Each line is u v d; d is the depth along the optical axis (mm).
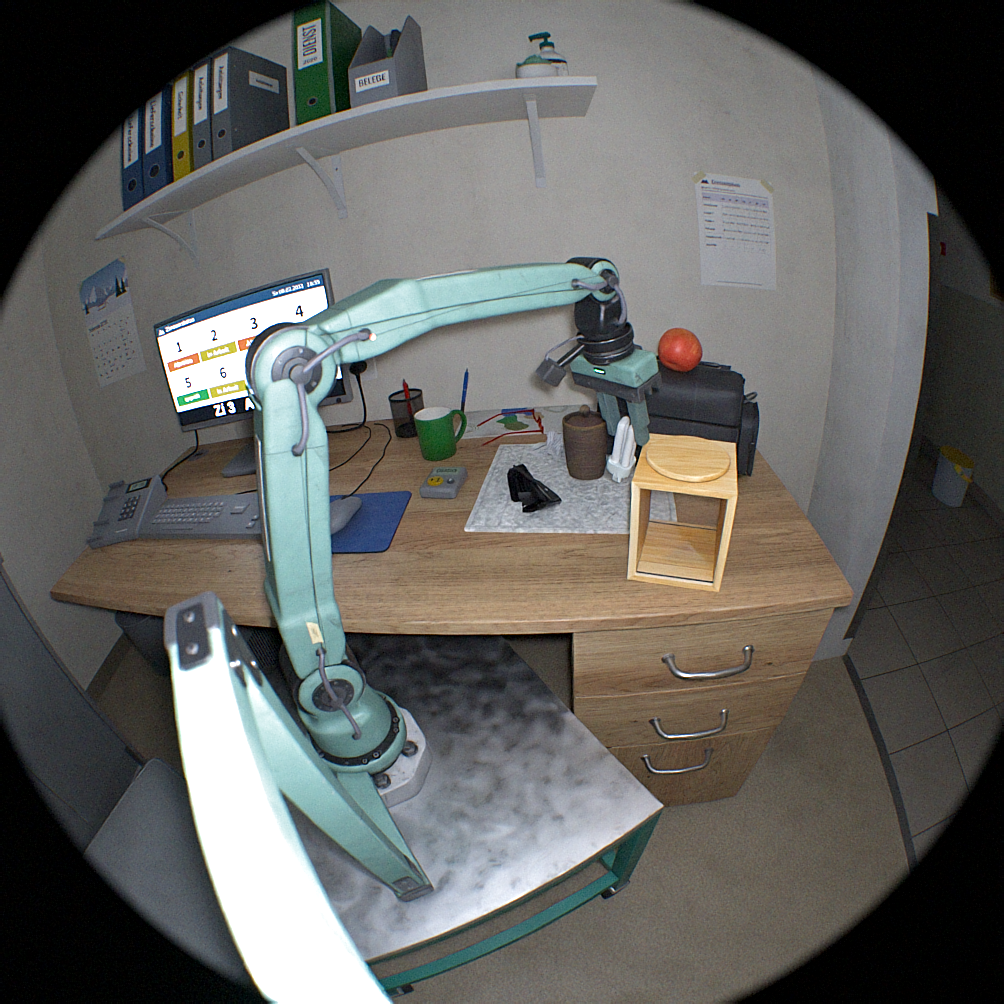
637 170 911
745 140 814
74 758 803
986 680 964
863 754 971
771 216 916
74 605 1327
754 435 803
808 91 673
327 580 446
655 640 667
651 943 703
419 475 1006
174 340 1009
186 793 659
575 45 725
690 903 773
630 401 594
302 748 249
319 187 969
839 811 855
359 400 1290
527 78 597
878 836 737
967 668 1046
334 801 277
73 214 908
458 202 993
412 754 610
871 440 949
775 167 838
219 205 978
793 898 694
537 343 1176
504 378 1232
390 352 1212
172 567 812
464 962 590
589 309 536
